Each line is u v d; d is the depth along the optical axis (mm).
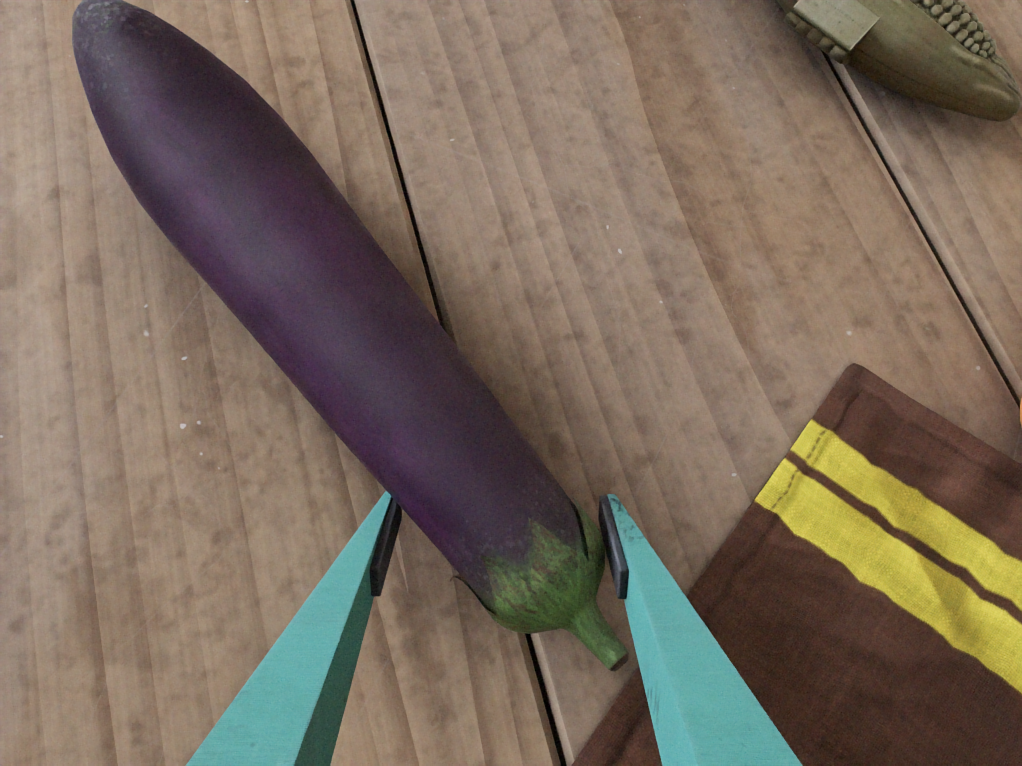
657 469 193
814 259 218
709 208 223
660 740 112
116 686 171
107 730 167
